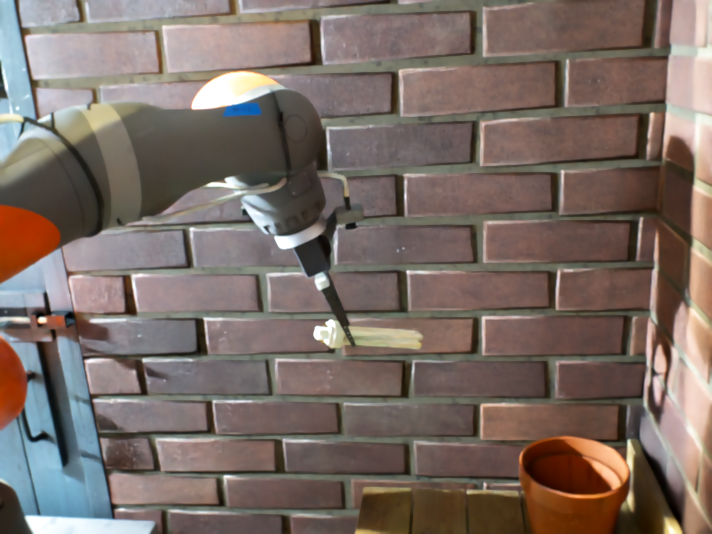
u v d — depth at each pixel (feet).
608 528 3.089
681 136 2.896
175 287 3.656
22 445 4.202
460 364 3.594
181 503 4.084
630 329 3.430
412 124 3.249
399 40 3.139
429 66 3.164
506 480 3.777
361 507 3.652
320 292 3.560
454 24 3.092
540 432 3.652
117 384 3.881
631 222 3.266
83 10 3.277
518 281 3.416
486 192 3.302
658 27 2.994
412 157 3.295
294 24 3.170
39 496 4.306
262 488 3.981
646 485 3.220
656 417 3.286
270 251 3.530
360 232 3.440
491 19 3.062
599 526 3.048
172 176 2.460
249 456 3.921
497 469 3.754
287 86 3.261
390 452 3.806
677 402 2.980
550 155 3.209
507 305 3.462
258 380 3.770
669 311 3.066
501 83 3.141
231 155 2.510
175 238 3.571
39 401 4.024
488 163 3.254
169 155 2.433
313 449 3.857
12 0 3.323
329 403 3.761
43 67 3.378
